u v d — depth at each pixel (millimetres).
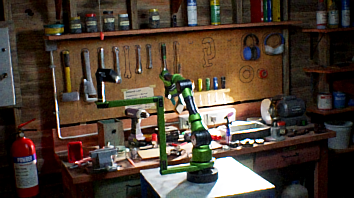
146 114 3110
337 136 3832
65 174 3038
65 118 3158
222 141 3214
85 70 3168
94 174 2674
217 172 2520
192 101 2588
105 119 3392
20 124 3077
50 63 3194
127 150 3073
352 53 4181
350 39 4156
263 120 3654
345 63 3838
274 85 3760
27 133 3196
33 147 2988
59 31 2924
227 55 3563
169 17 3479
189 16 3271
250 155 3098
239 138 3206
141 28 3407
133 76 3302
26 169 2956
